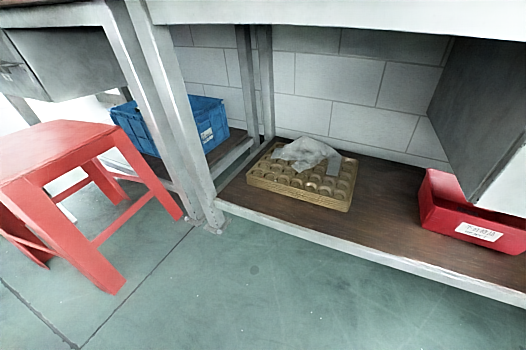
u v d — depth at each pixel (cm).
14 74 69.4
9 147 45.7
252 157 96.4
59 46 71.1
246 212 67.8
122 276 61.0
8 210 54.3
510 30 21.6
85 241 50.5
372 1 24.8
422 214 64.7
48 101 72.2
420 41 68.9
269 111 99.5
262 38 80.1
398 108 85.0
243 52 86.4
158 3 35.1
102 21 40.9
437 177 70.5
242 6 30.7
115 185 84.3
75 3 41.8
